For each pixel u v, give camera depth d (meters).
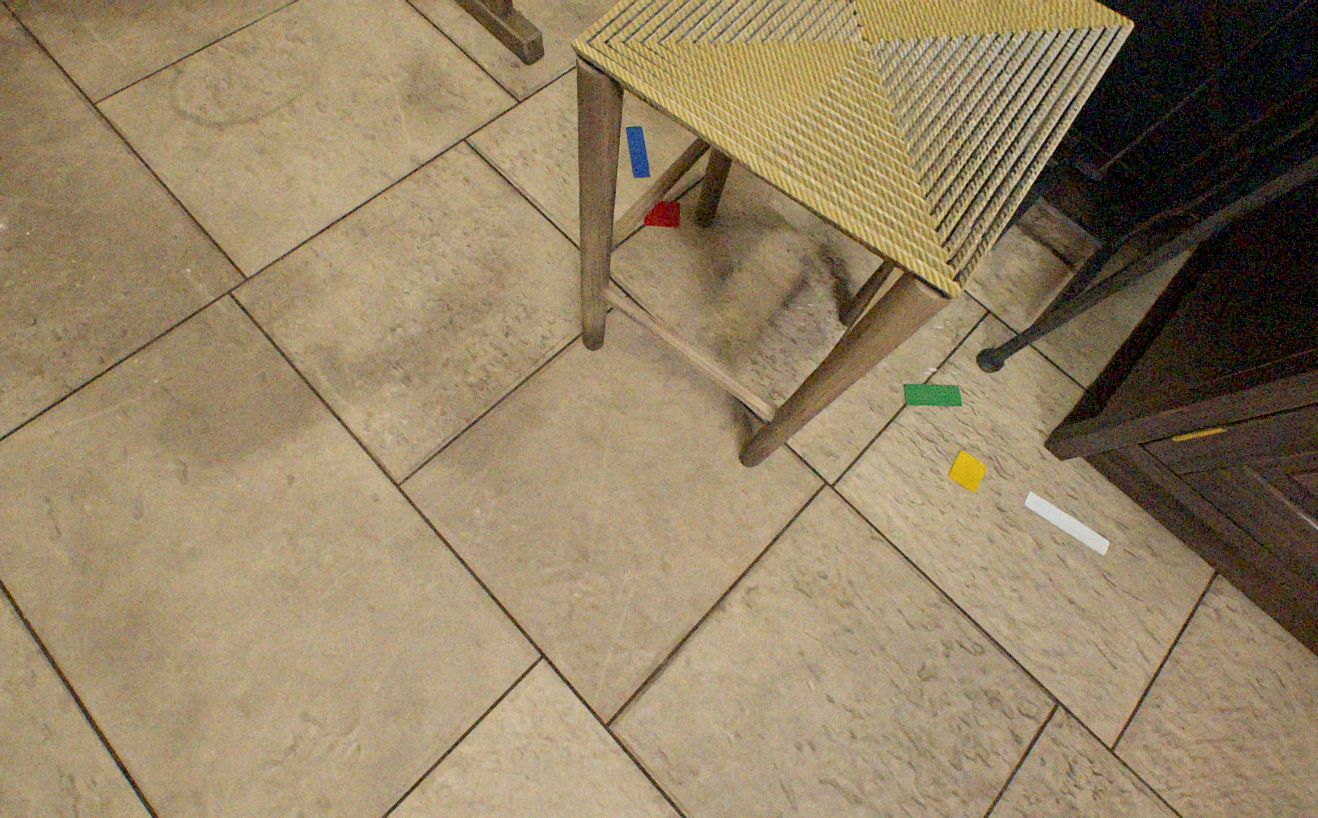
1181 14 0.758
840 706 0.641
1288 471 0.548
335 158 0.826
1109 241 0.760
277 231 0.781
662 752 0.613
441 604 0.644
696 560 0.681
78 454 0.666
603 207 0.456
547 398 0.733
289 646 0.619
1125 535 0.732
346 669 0.616
